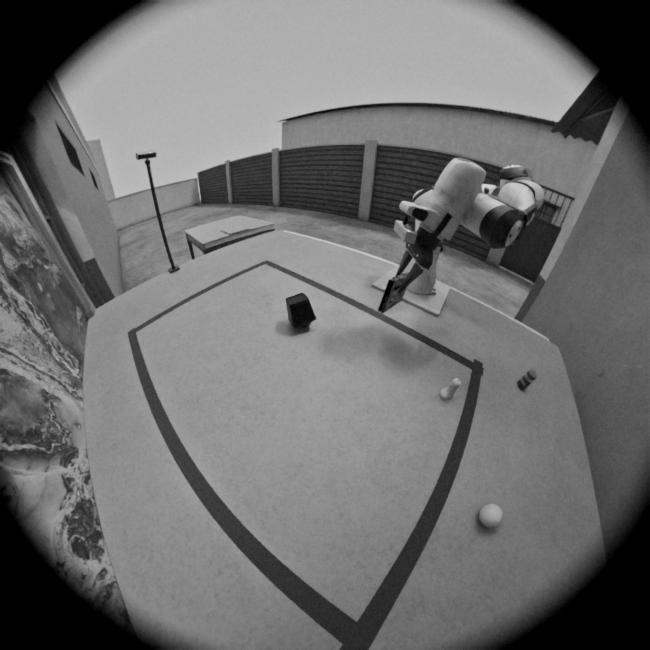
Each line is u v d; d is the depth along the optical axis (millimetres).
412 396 422
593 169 555
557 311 851
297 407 396
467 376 461
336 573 163
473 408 386
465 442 325
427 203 343
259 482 271
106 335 486
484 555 154
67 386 260
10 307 158
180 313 605
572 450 248
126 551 125
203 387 406
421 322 629
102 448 234
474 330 611
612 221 437
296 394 420
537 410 354
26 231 238
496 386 429
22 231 222
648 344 234
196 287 739
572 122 852
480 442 320
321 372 469
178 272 853
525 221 286
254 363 475
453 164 274
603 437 286
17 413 113
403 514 233
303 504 250
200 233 1691
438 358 511
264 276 811
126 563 113
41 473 105
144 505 188
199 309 627
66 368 284
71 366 309
